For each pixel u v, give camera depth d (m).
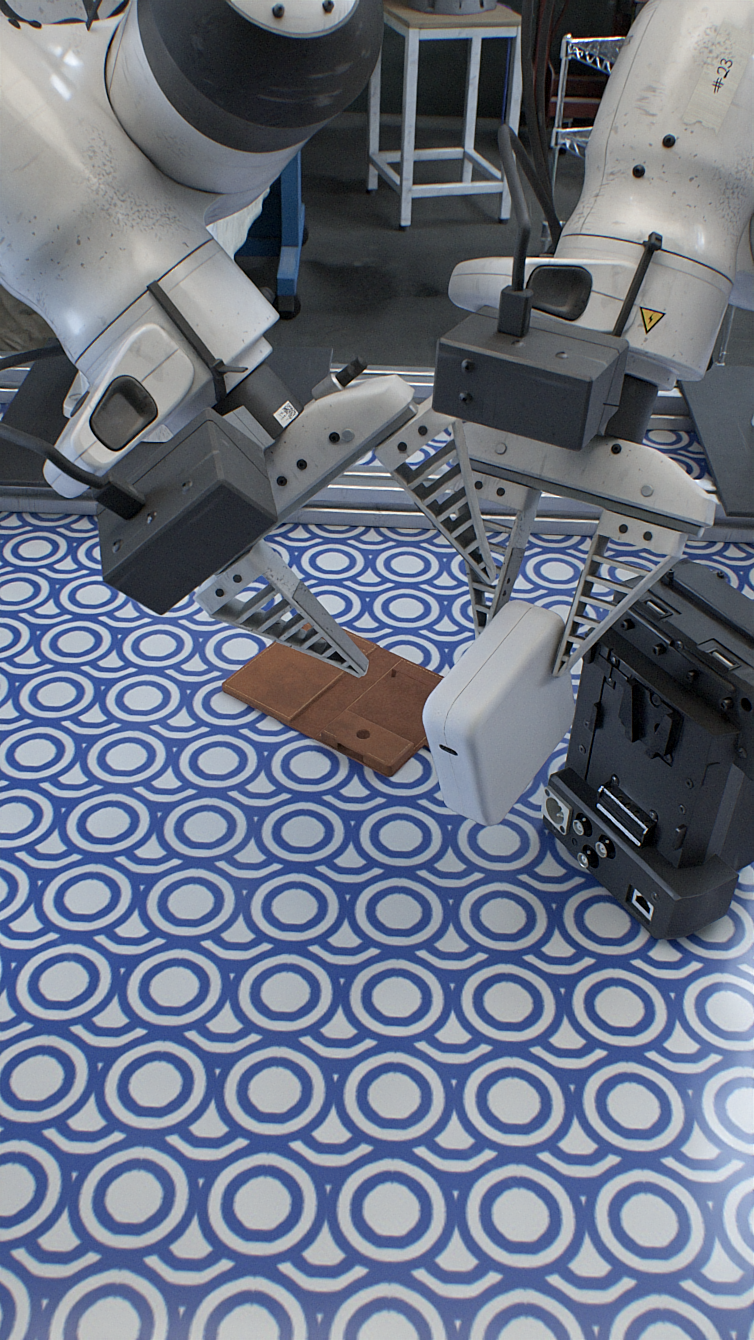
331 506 1.082
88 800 0.814
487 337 0.492
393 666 0.925
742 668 0.655
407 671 0.921
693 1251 0.588
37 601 0.987
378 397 0.566
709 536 1.080
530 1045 0.676
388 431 0.584
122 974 0.706
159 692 0.903
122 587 0.475
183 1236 0.587
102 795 0.818
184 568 0.475
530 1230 0.594
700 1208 0.605
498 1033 0.682
